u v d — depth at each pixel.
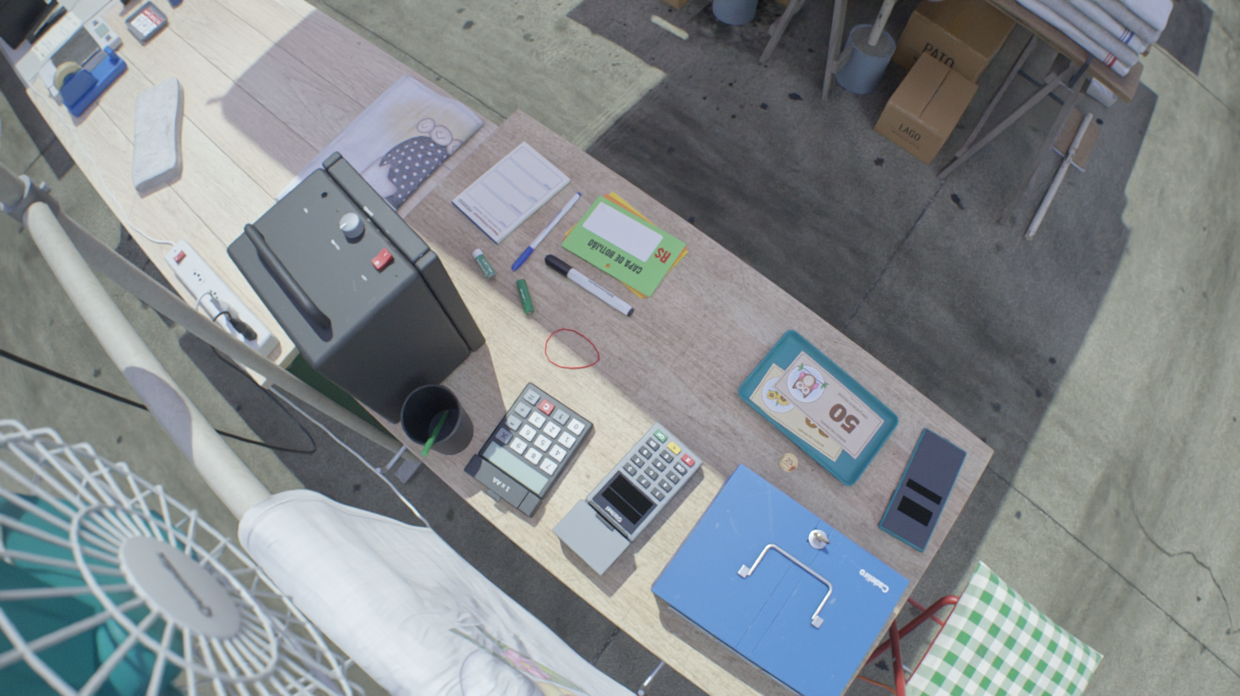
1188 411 1.847
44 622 0.102
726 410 0.879
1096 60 1.331
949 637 1.114
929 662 1.106
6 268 1.747
